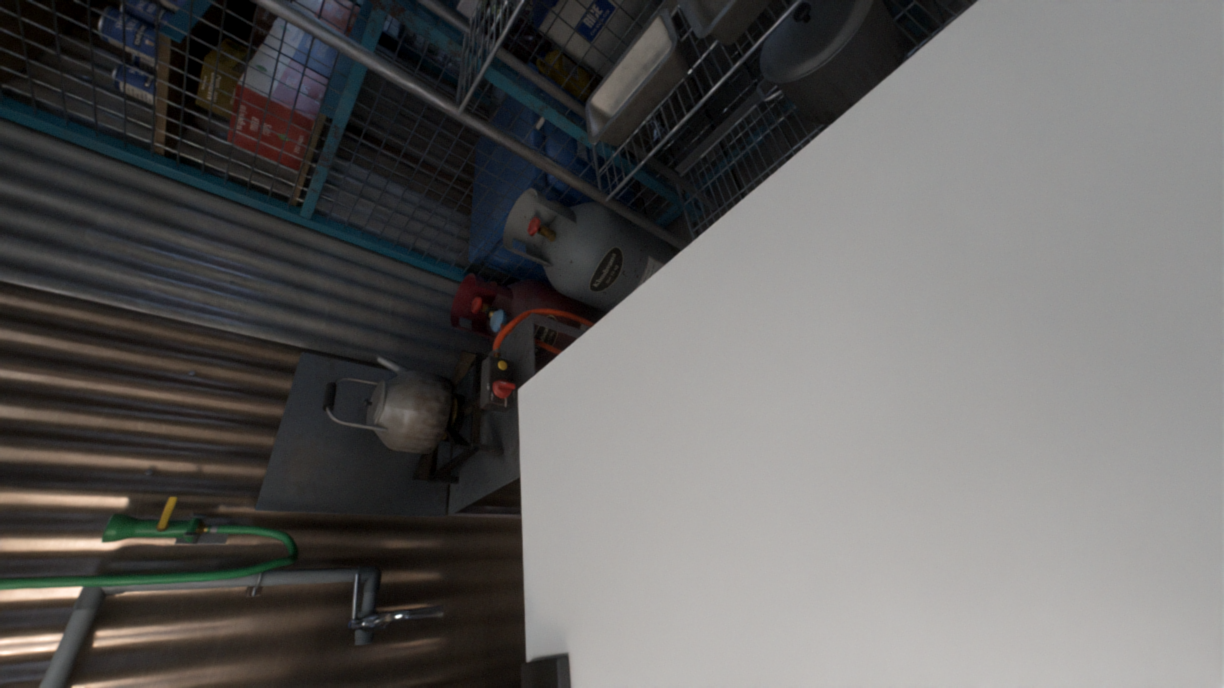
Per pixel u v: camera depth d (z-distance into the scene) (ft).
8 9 3.275
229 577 2.606
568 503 1.419
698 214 5.054
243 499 3.242
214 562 3.012
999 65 0.817
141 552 2.835
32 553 2.566
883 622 0.720
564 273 4.233
